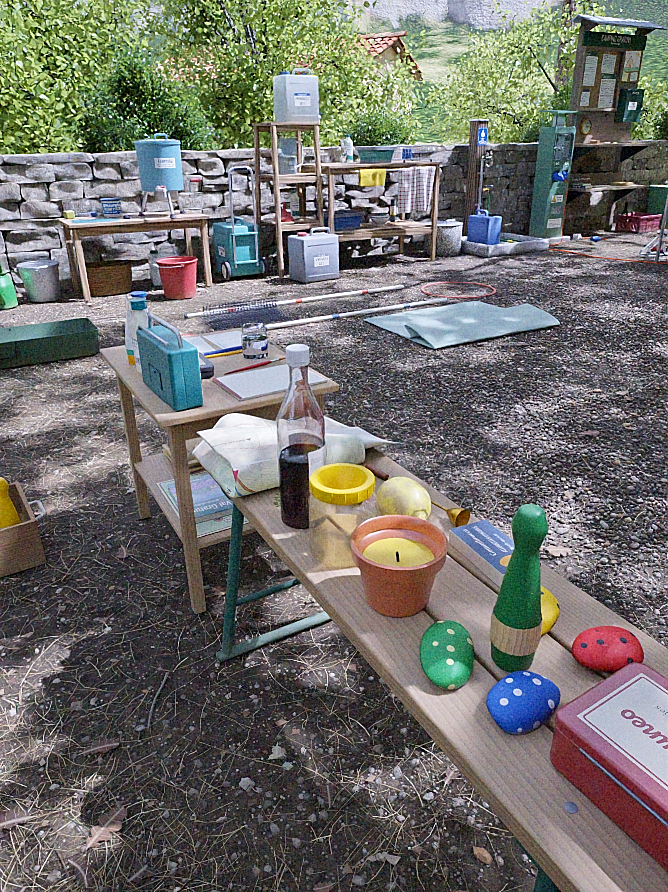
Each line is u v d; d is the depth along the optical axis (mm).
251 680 1309
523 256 5886
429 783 1097
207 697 1272
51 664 1350
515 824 565
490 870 967
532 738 635
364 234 5292
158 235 5096
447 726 649
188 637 1421
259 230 5285
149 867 971
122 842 1012
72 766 1137
